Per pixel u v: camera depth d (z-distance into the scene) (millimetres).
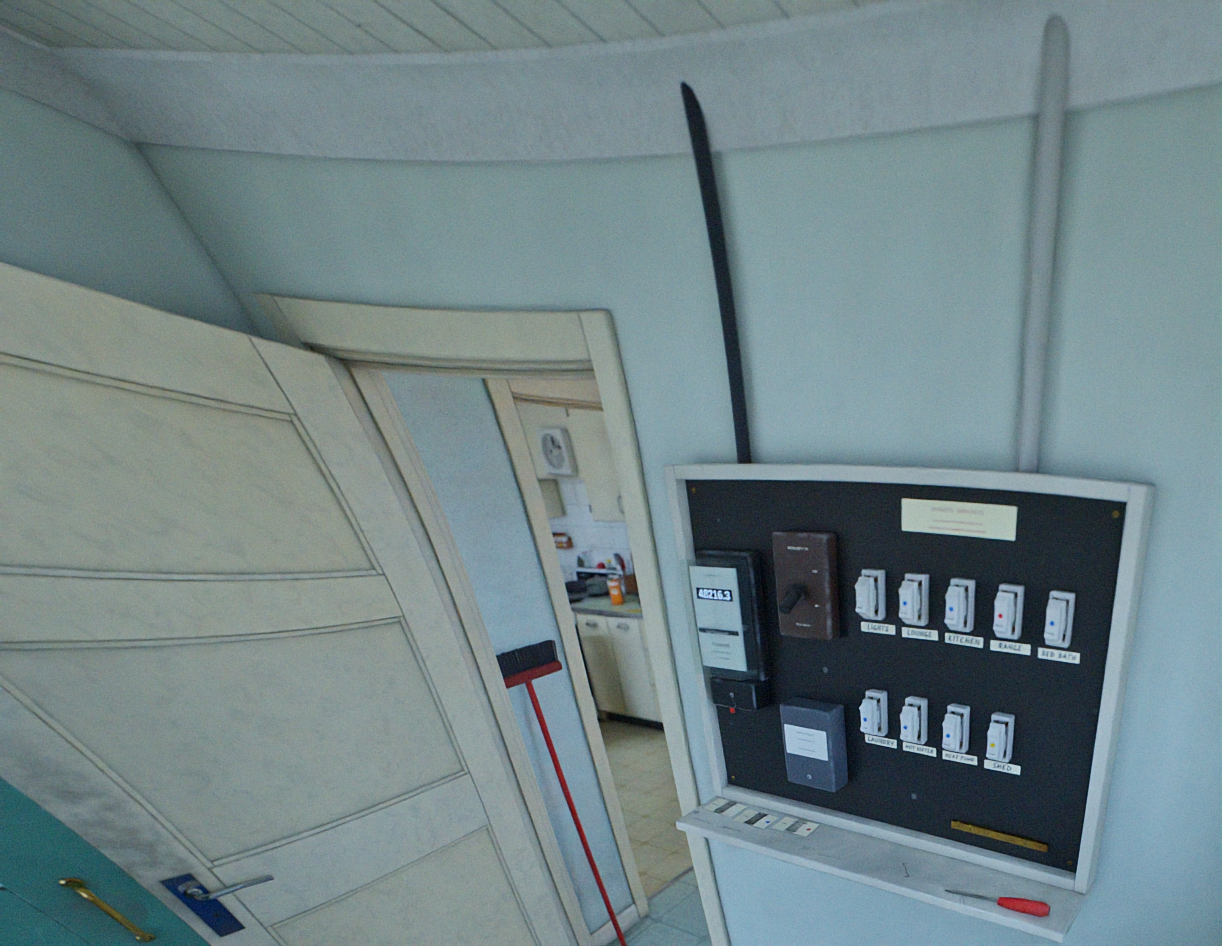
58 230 1217
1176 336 794
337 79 1004
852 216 851
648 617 1386
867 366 954
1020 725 1164
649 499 1235
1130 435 882
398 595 1539
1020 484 914
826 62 761
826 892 1668
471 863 1942
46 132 1202
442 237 1103
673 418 1119
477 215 1058
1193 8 643
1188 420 844
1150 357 818
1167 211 732
